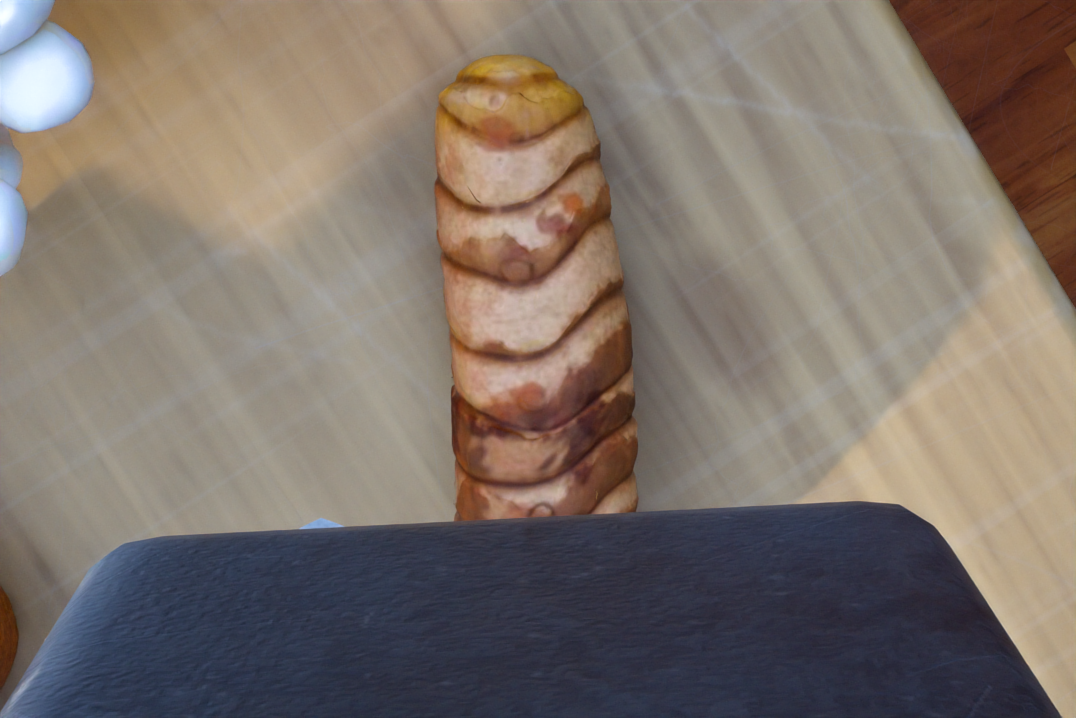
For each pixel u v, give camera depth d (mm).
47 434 276
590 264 258
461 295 260
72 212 274
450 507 280
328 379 278
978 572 285
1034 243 284
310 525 80
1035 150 1212
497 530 75
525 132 256
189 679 62
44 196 274
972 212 281
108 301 275
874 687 59
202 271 276
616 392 260
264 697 61
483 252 258
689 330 280
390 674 62
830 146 280
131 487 277
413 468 279
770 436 282
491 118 255
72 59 221
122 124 274
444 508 280
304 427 278
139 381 276
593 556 72
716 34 278
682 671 61
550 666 62
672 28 277
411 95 276
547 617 66
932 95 280
